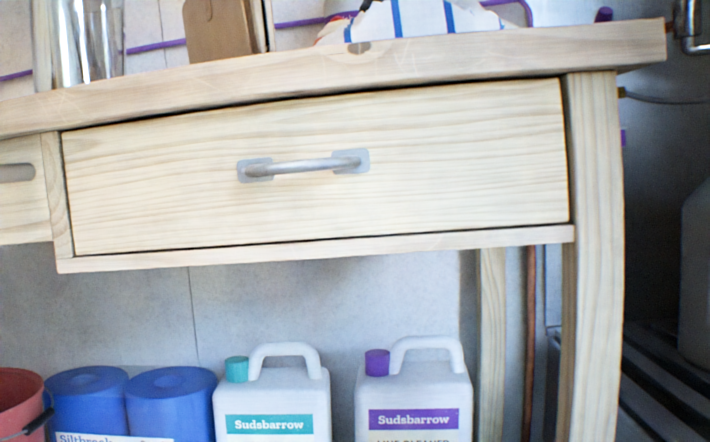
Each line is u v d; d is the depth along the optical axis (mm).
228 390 915
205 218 547
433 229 486
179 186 550
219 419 916
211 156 536
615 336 441
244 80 486
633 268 851
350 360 1044
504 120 451
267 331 1084
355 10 814
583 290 446
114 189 571
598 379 451
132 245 574
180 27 1043
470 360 975
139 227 569
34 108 551
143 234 569
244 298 1088
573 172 438
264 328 1085
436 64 436
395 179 489
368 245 507
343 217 508
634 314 861
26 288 1232
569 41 398
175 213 556
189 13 626
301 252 527
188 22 634
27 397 1006
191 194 548
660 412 558
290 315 1066
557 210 448
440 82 475
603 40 389
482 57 423
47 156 590
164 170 552
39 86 786
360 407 859
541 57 408
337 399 1063
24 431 830
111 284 1167
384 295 1008
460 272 960
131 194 566
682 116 790
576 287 450
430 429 823
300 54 468
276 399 883
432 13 445
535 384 943
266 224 531
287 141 513
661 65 788
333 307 1039
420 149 478
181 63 1054
